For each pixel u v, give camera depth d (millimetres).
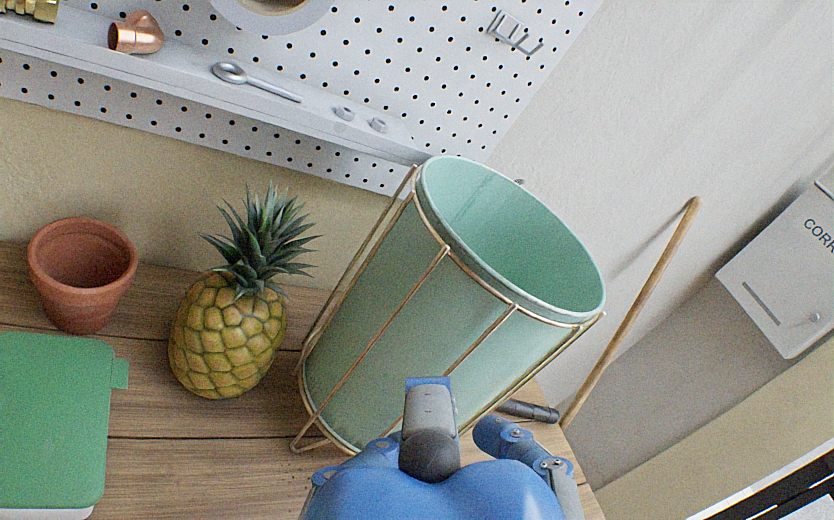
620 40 558
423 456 123
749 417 1069
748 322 1133
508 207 507
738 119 750
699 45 600
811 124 835
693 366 1238
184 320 421
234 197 559
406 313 375
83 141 439
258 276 419
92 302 407
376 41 449
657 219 905
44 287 382
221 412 492
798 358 1013
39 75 358
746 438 1064
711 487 1108
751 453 1045
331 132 403
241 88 379
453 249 337
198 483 423
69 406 337
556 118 627
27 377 331
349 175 565
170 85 325
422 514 105
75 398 344
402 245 377
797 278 956
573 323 354
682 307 1297
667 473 1217
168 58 351
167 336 520
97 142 446
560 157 687
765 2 570
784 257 988
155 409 451
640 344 1390
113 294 422
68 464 306
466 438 658
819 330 900
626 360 1420
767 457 1011
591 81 596
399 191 415
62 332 447
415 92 507
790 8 590
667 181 819
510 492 108
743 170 877
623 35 554
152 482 399
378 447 209
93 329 460
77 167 457
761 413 1047
